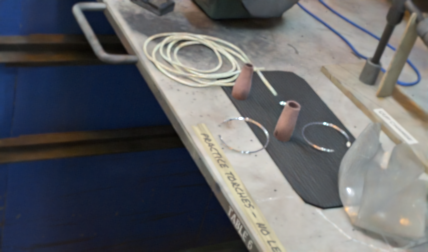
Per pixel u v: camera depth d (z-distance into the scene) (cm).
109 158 149.8
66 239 159.9
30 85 129.0
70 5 122.2
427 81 98.7
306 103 84.0
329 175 73.3
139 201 162.8
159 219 170.2
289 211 67.4
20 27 120.3
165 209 168.9
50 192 148.4
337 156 76.5
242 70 79.0
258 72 86.4
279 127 75.4
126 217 164.3
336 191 71.3
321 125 80.9
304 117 81.3
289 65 91.6
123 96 140.6
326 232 66.3
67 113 137.0
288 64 91.7
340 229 67.2
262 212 66.2
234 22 97.4
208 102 79.2
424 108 91.9
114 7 91.6
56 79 130.8
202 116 76.6
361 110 86.7
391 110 87.0
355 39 103.7
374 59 89.3
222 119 77.1
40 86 130.2
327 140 78.6
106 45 130.1
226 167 70.2
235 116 78.3
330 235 66.1
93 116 140.4
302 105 83.4
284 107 74.7
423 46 108.3
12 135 134.4
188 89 80.3
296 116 74.6
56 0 120.4
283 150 74.7
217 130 75.2
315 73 91.7
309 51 96.5
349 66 93.8
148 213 167.0
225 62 87.6
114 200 158.8
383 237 68.0
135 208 163.7
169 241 177.6
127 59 83.4
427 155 80.6
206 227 180.8
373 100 87.8
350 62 97.1
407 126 84.8
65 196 151.1
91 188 153.1
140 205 163.9
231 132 75.6
